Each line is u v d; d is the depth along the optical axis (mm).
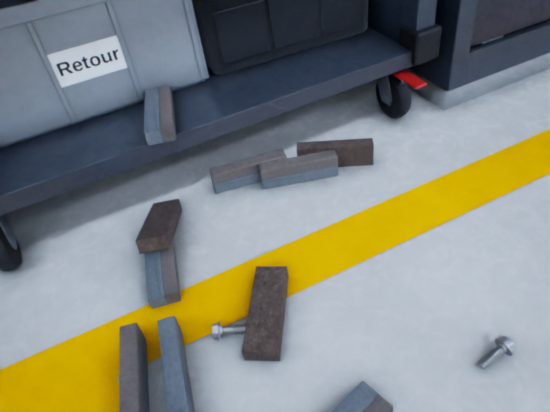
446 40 982
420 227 819
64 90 827
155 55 865
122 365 628
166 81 903
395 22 971
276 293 717
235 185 942
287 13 930
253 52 950
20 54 764
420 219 833
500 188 869
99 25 794
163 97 866
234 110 854
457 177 903
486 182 884
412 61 961
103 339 718
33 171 778
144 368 655
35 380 679
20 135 836
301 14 943
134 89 883
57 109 840
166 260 792
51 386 670
